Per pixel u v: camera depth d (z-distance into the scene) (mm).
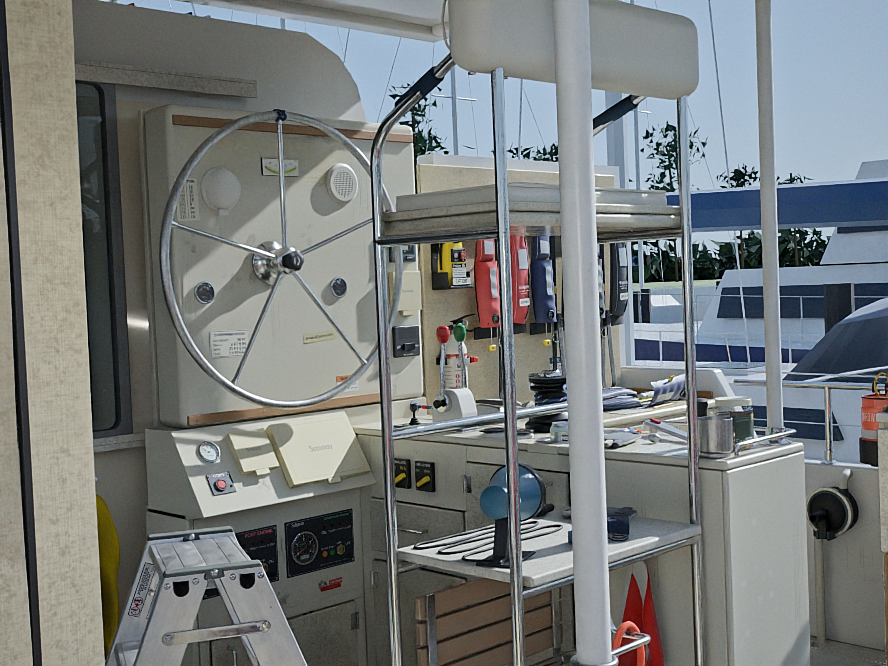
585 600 1248
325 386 3506
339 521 3461
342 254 3552
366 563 3519
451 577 3239
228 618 3192
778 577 2760
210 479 3118
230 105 3552
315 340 3479
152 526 3231
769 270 2815
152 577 2763
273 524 3298
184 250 3164
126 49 3307
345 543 3477
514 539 2200
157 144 3177
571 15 1222
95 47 3240
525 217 2256
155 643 2385
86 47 3221
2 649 798
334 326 3406
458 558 2382
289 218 3412
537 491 2369
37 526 817
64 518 832
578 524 1248
